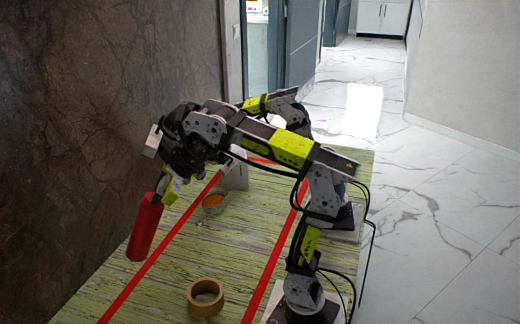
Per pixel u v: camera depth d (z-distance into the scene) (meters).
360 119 3.680
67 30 0.844
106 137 1.027
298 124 1.065
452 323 1.718
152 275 1.061
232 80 2.458
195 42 1.416
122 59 1.038
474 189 2.640
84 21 0.887
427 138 3.322
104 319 0.936
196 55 1.440
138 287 1.024
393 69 5.088
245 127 0.691
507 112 2.890
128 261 1.108
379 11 6.417
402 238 2.214
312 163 0.652
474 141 3.158
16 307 0.833
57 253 0.923
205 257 1.121
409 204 2.497
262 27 3.518
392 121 3.636
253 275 1.060
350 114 3.786
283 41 3.397
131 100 1.106
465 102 3.122
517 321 1.725
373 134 3.396
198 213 1.302
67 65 0.860
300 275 0.807
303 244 0.752
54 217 0.896
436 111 3.355
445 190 2.633
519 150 2.911
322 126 3.547
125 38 1.035
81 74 0.905
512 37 2.700
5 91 0.728
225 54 1.660
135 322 0.929
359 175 1.504
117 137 1.072
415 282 1.927
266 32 3.530
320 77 4.803
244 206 1.335
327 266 1.087
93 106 0.961
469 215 2.392
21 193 0.798
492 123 3.005
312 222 0.721
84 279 1.033
